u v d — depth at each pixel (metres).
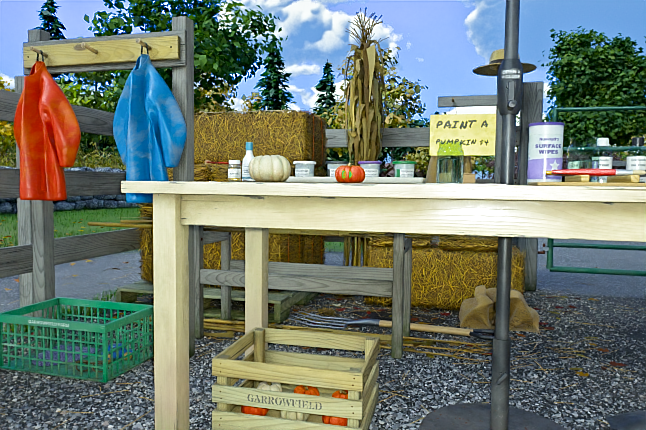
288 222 1.313
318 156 3.517
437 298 3.001
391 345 2.189
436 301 3.010
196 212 1.384
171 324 1.396
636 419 1.464
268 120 3.315
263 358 1.824
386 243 3.104
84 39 2.165
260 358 1.812
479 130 1.744
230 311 2.745
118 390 1.826
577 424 1.611
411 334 2.534
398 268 2.160
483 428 1.546
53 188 2.175
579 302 3.282
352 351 2.285
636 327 2.712
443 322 2.771
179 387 1.418
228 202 1.356
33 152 2.113
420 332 2.585
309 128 3.310
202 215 1.379
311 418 1.597
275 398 1.475
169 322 1.397
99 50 2.125
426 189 1.159
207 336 2.485
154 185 1.350
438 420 1.595
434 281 3.004
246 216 1.344
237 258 2.912
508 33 1.422
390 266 3.061
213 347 2.321
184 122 2.041
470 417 1.618
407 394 1.826
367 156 3.566
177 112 2.027
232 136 3.405
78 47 2.152
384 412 1.677
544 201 1.146
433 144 1.780
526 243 3.588
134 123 1.965
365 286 2.203
